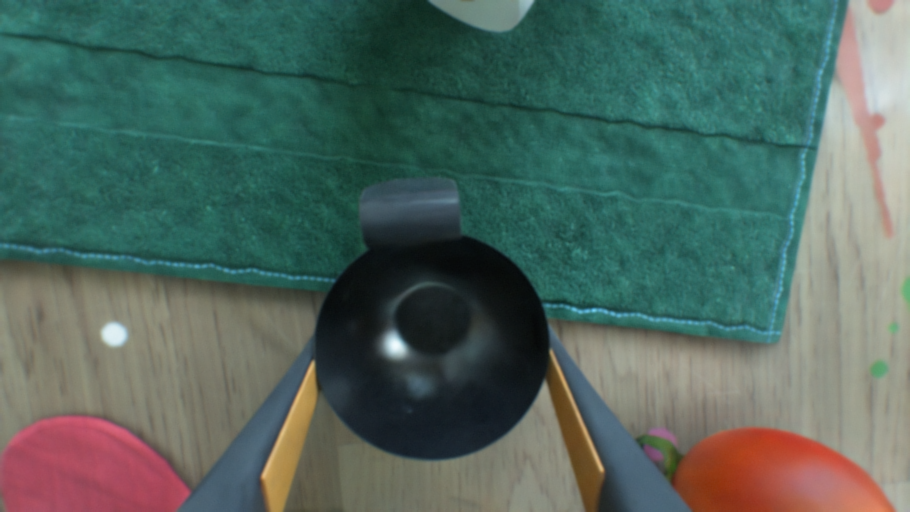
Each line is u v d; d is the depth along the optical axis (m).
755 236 0.210
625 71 0.199
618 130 0.201
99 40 0.187
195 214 0.196
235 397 0.209
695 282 0.211
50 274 0.200
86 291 0.201
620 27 0.197
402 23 0.192
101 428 0.205
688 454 0.200
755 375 0.221
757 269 0.211
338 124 0.195
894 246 0.218
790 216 0.210
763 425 0.224
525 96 0.198
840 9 0.201
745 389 0.222
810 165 0.208
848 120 0.211
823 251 0.217
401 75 0.194
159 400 0.208
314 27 0.191
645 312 0.211
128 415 0.208
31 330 0.202
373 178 0.198
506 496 0.221
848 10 0.206
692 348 0.218
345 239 0.200
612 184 0.204
